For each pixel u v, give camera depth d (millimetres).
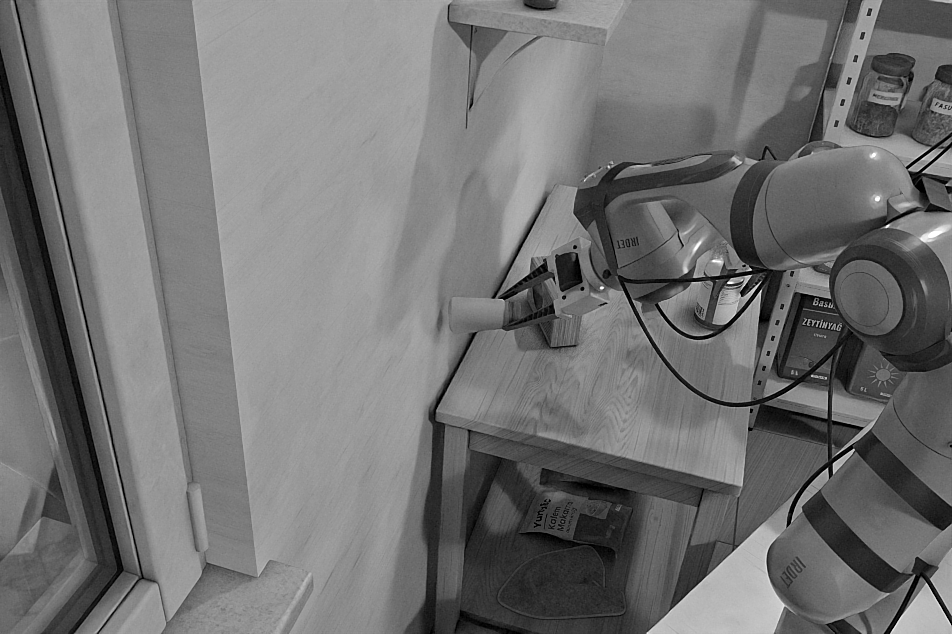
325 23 830
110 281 660
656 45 2525
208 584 946
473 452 1977
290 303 888
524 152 1815
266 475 921
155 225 740
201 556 947
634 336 1681
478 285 1672
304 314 927
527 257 1880
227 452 865
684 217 1195
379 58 973
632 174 1105
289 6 758
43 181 611
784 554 953
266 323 846
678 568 1954
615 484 1500
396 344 1256
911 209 852
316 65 831
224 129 701
